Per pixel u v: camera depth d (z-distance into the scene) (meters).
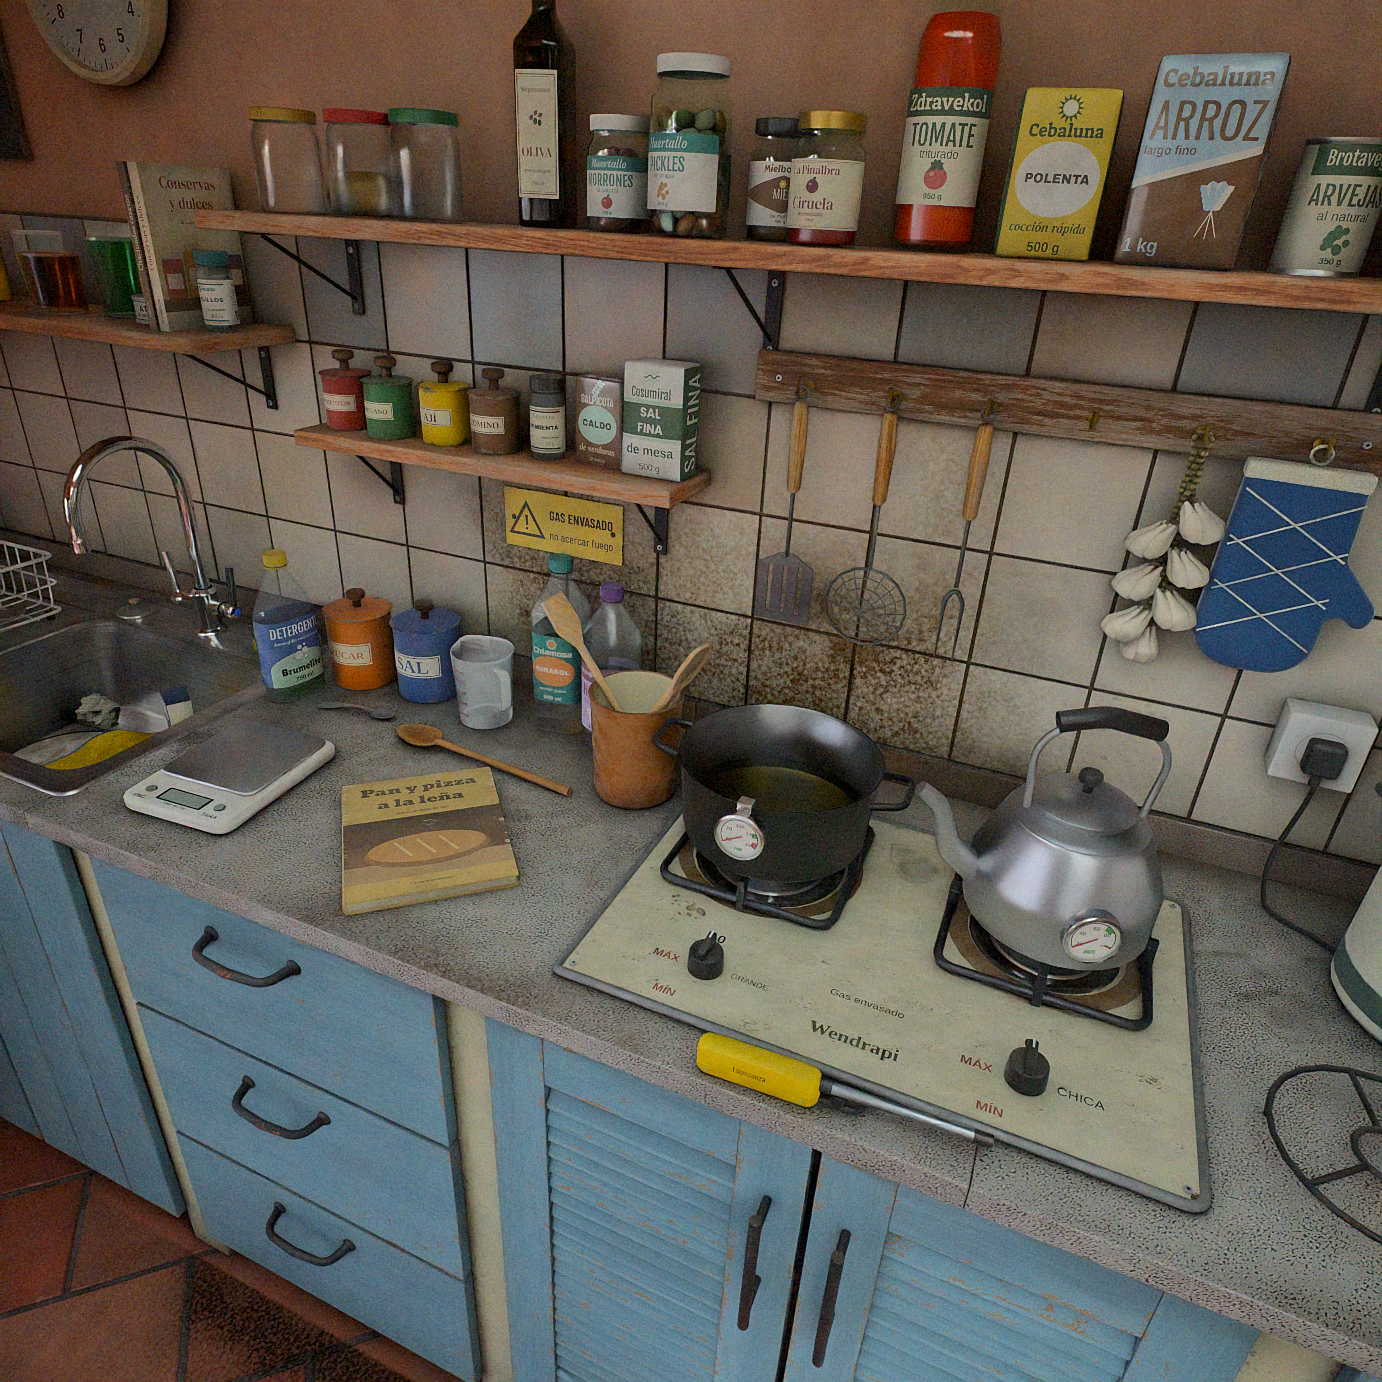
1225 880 1.141
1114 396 0.991
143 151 1.405
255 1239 1.428
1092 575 1.093
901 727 1.274
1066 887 0.888
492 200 1.212
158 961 1.188
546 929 1.007
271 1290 1.512
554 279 1.213
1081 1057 0.875
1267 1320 0.692
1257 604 0.983
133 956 1.210
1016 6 0.912
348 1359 1.427
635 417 1.148
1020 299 1.006
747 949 0.983
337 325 1.381
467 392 1.230
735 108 1.051
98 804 1.172
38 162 1.497
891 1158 0.783
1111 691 1.143
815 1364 0.890
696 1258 0.986
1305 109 0.858
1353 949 0.945
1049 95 0.826
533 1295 1.148
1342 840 1.100
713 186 0.959
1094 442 1.034
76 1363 1.405
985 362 1.046
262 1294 1.505
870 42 0.973
